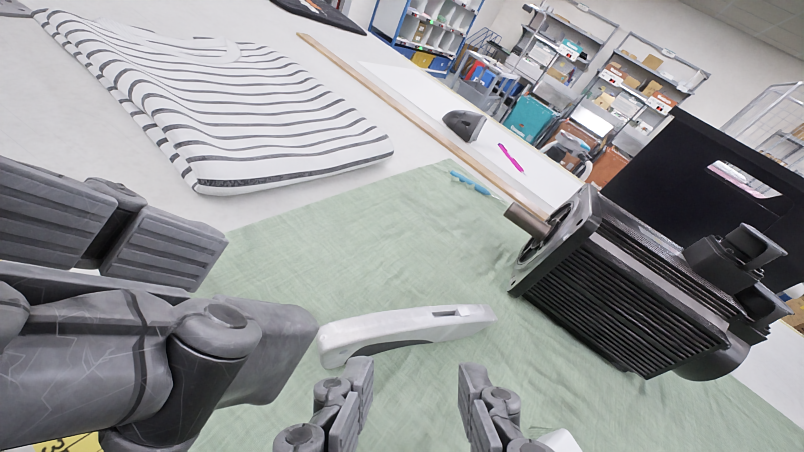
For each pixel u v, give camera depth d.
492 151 0.734
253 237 0.264
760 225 0.488
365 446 0.189
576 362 0.327
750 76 4.739
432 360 0.253
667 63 5.198
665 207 0.564
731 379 0.445
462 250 0.385
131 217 0.089
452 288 0.327
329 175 0.354
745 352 0.293
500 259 0.408
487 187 0.566
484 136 0.798
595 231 0.300
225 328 0.051
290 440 0.088
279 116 0.389
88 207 0.077
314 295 0.249
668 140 0.539
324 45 0.772
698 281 0.277
